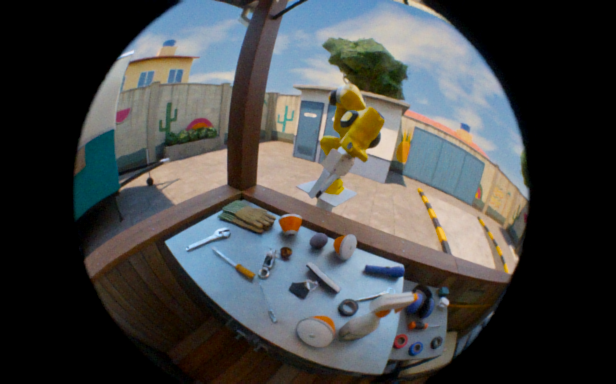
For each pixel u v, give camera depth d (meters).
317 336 0.260
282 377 0.544
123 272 0.286
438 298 0.431
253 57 0.598
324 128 5.086
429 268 0.531
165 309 0.504
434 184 5.728
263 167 4.438
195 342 0.625
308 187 1.190
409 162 6.088
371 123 0.449
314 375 0.580
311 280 0.486
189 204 0.708
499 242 1.956
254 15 0.469
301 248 0.620
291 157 5.861
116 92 0.558
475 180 4.343
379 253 0.640
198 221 0.706
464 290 0.430
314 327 0.270
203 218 0.732
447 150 4.915
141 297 0.357
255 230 0.654
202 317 0.825
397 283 0.477
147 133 3.238
